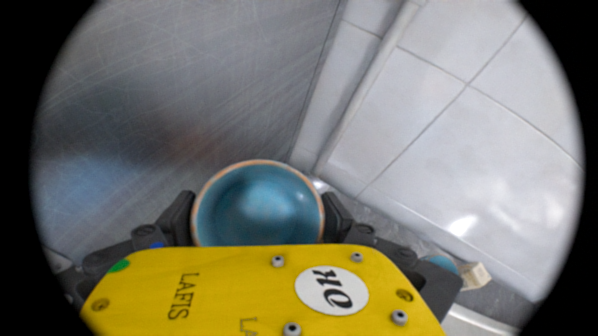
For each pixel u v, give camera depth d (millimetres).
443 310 78
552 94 249
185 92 143
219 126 204
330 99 428
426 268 101
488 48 259
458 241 528
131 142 127
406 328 54
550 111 264
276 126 338
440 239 554
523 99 275
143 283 61
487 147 346
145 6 87
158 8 93
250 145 294
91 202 122
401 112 379
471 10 240
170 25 104
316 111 463
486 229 460
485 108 310
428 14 266
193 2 106
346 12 311
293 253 83
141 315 50
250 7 144
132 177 144
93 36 75
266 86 236
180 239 115
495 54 260
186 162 191
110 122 107
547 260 426
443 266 423
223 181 147
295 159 607
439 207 484
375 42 322
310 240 146
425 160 421
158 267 69
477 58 273
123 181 138
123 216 156
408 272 101
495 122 315
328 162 555
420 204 505
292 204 219
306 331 51
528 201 368
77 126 92
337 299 61
